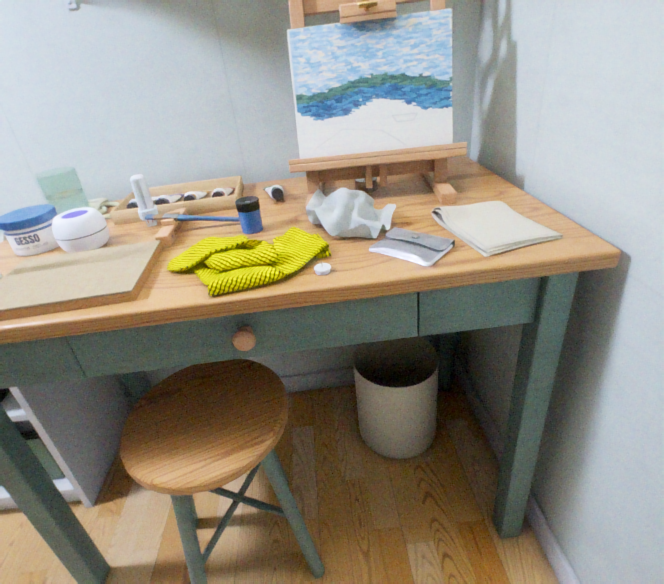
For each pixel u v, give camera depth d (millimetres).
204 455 686
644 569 624
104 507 1134
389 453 1162
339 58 773
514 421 796
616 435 649
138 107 982
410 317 647
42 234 780
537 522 935
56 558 1028
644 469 598
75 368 660
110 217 930
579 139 649
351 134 807
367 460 1173
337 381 1426
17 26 890
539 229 633
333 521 1034
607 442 673
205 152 1042
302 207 859
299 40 769
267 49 941
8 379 663
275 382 820
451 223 683
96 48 919
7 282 648
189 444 709
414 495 1070
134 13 892
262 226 770
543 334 668
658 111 500
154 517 1093
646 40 505
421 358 1225
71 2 872
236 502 905
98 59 929
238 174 1073
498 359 1069
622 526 662
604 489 696
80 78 945
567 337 749
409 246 622
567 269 575
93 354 643
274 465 774
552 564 889
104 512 1121
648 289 549
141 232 832
